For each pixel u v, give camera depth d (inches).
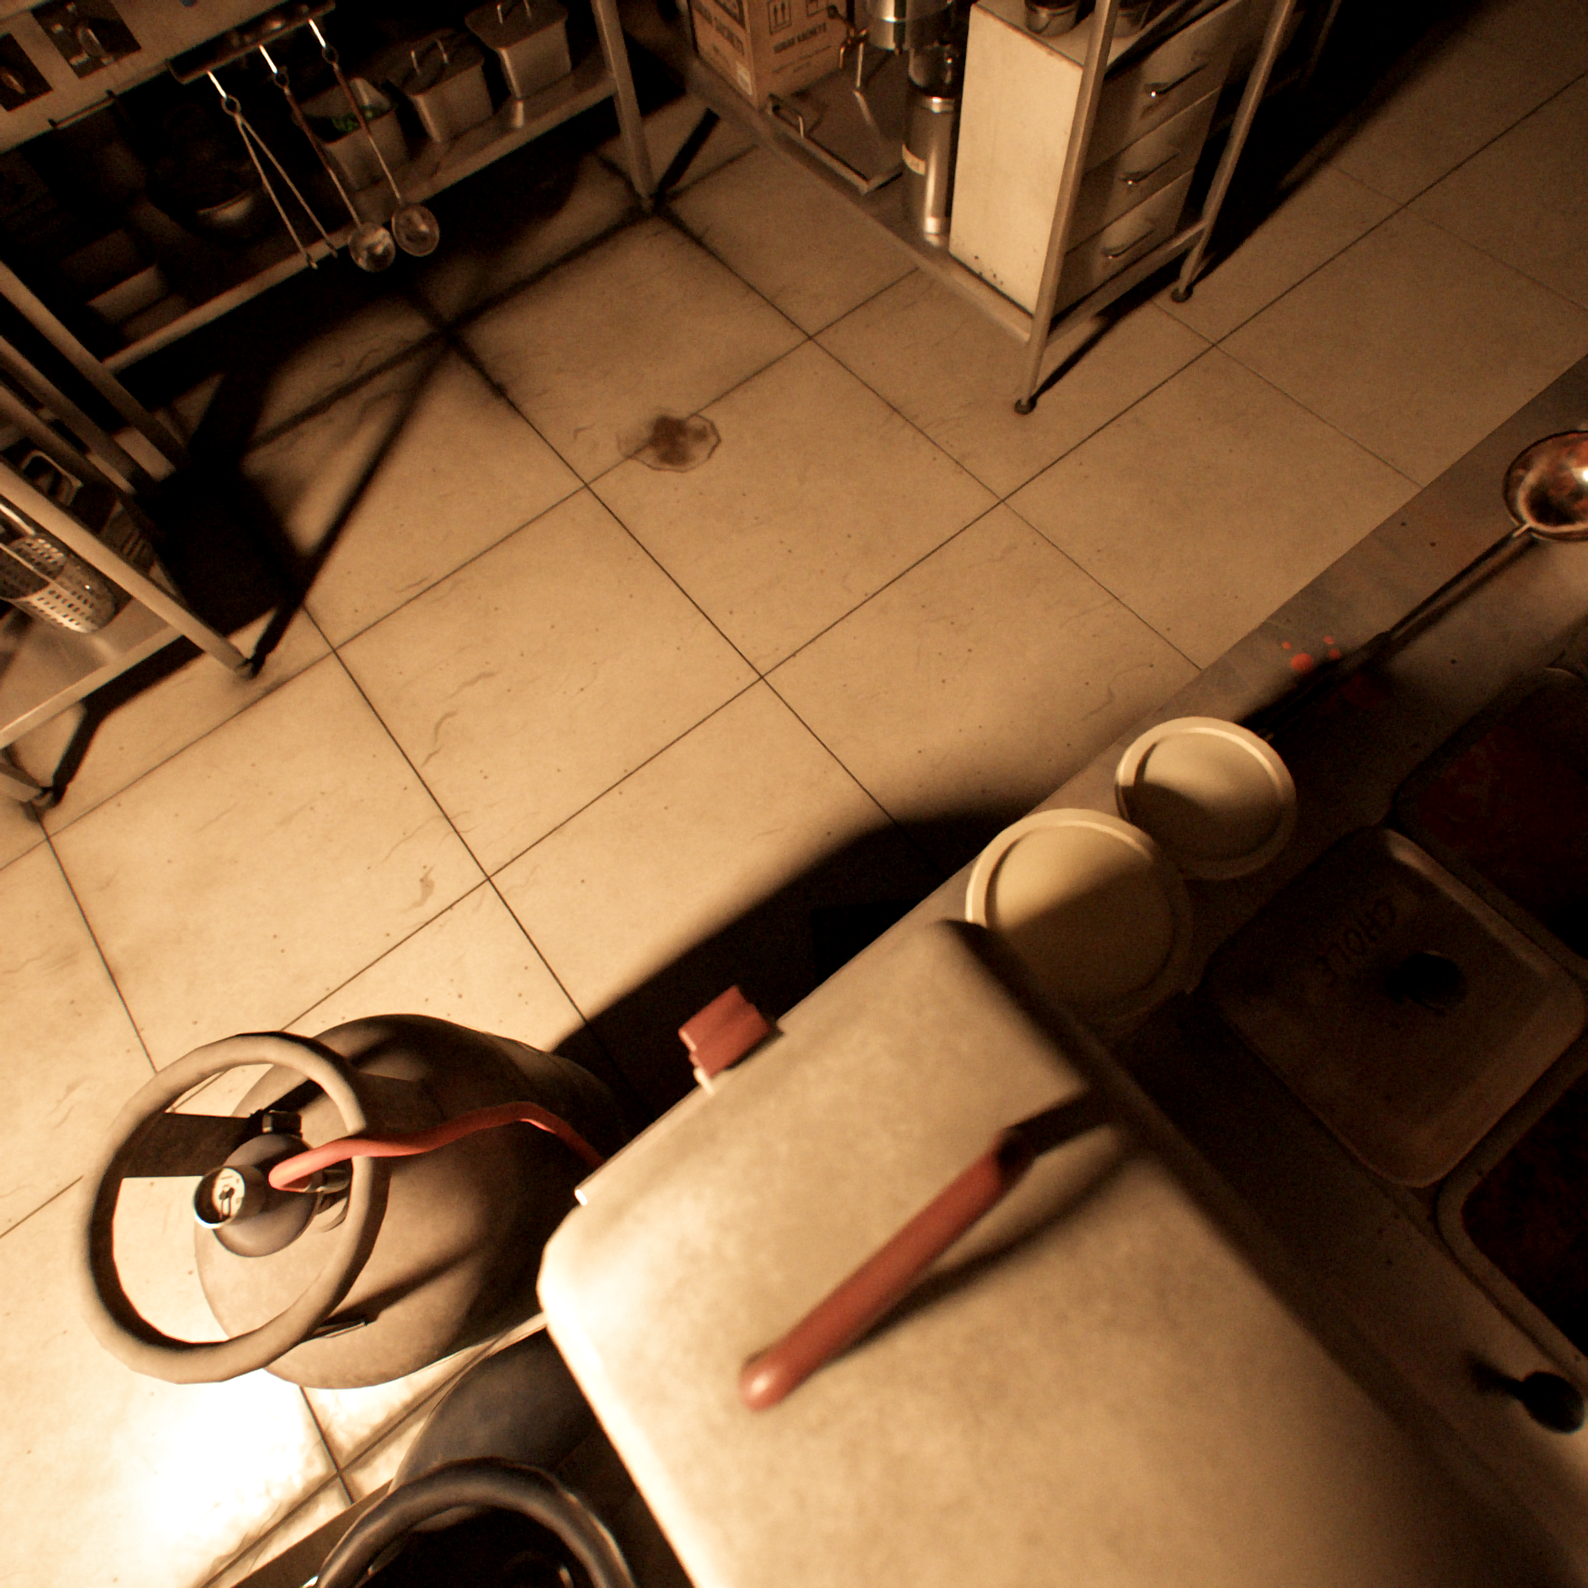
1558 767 24.66
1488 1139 19.49
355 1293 29.54
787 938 56.62
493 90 73.24
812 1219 12.89
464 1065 33.30
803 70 76.68
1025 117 55.77
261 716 66.05
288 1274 29.72
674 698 63.87
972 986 13.96
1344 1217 19.11
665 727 63.04
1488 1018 19.77
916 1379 12.05
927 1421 11.86
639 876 58.98
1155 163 59.53
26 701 58.57
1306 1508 11.20
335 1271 24.63
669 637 65.85
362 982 57.73
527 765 62.76
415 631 67.85
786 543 68.23
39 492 49.37
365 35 77.74
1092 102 50.30
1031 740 60.44
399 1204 30.27
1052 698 61.50
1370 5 87.00
